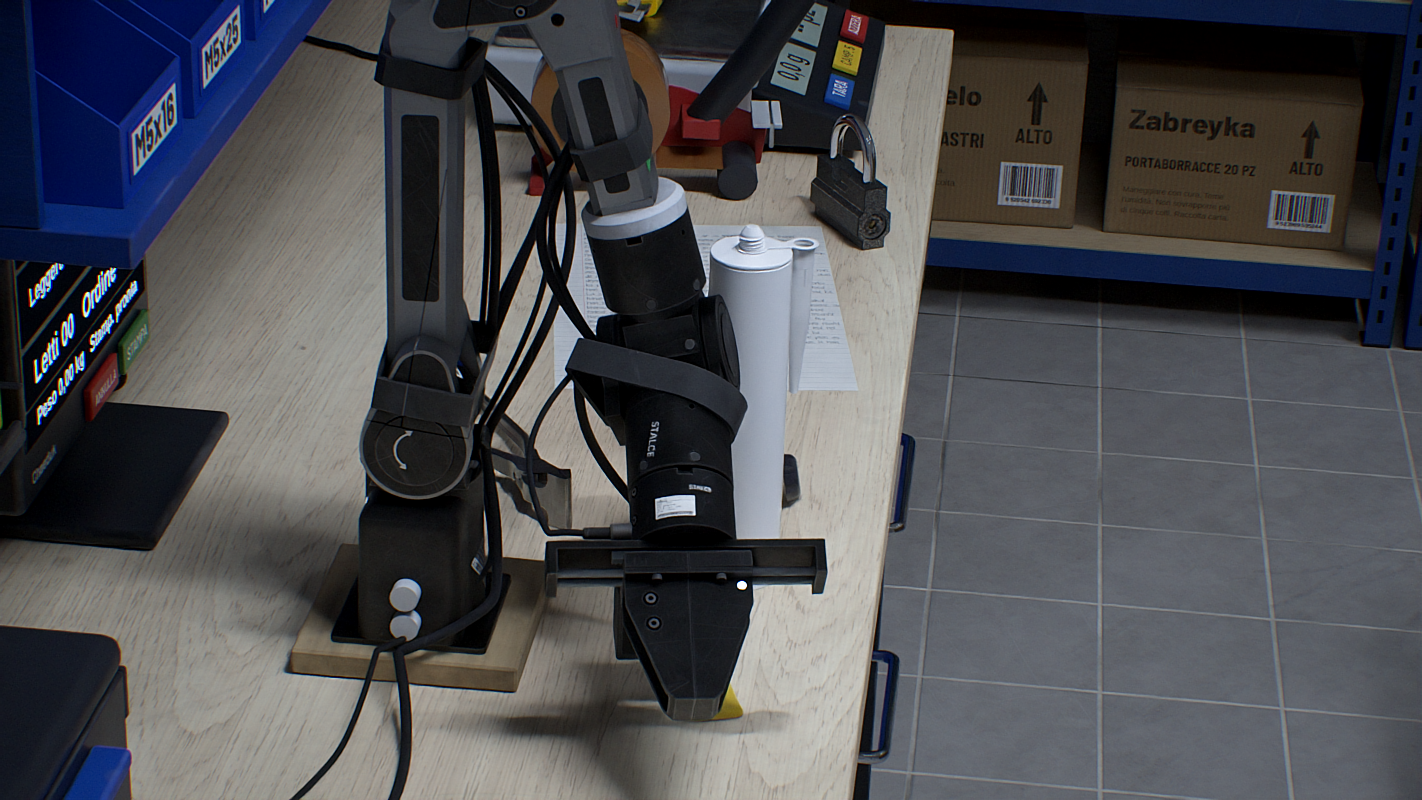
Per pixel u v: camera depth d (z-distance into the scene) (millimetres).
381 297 2198
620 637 1674
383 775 1626
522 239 2305
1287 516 3886
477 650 1710
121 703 1465
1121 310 4464
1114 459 4017
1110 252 4360
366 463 1673
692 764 1646
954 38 4386
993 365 4273
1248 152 4336
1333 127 4303
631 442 1641
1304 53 4472
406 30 1583
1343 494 3947
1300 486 3964
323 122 2518
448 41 1585
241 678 1711
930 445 4036
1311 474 3997
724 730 1679
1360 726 3425
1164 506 3899
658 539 1611
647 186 1625
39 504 1866
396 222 1631
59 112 1607
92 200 1627
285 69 2633
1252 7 4180
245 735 1657
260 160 2435
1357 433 4114
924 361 4277
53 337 1811
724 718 1688
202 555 1839
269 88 2588
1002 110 4355
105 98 1727
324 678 1714
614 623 1693
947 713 3420
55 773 1367
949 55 2730
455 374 1660
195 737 1653
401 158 1615
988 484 3939
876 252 2306
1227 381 4251
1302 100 4291
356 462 1959
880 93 2629
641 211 1625
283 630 1761
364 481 1935
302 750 1645
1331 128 4304
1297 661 3553
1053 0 4209
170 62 1713
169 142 1706
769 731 1679
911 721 3402
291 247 2276
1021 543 3794
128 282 1959
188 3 1848
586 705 1697
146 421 1975
